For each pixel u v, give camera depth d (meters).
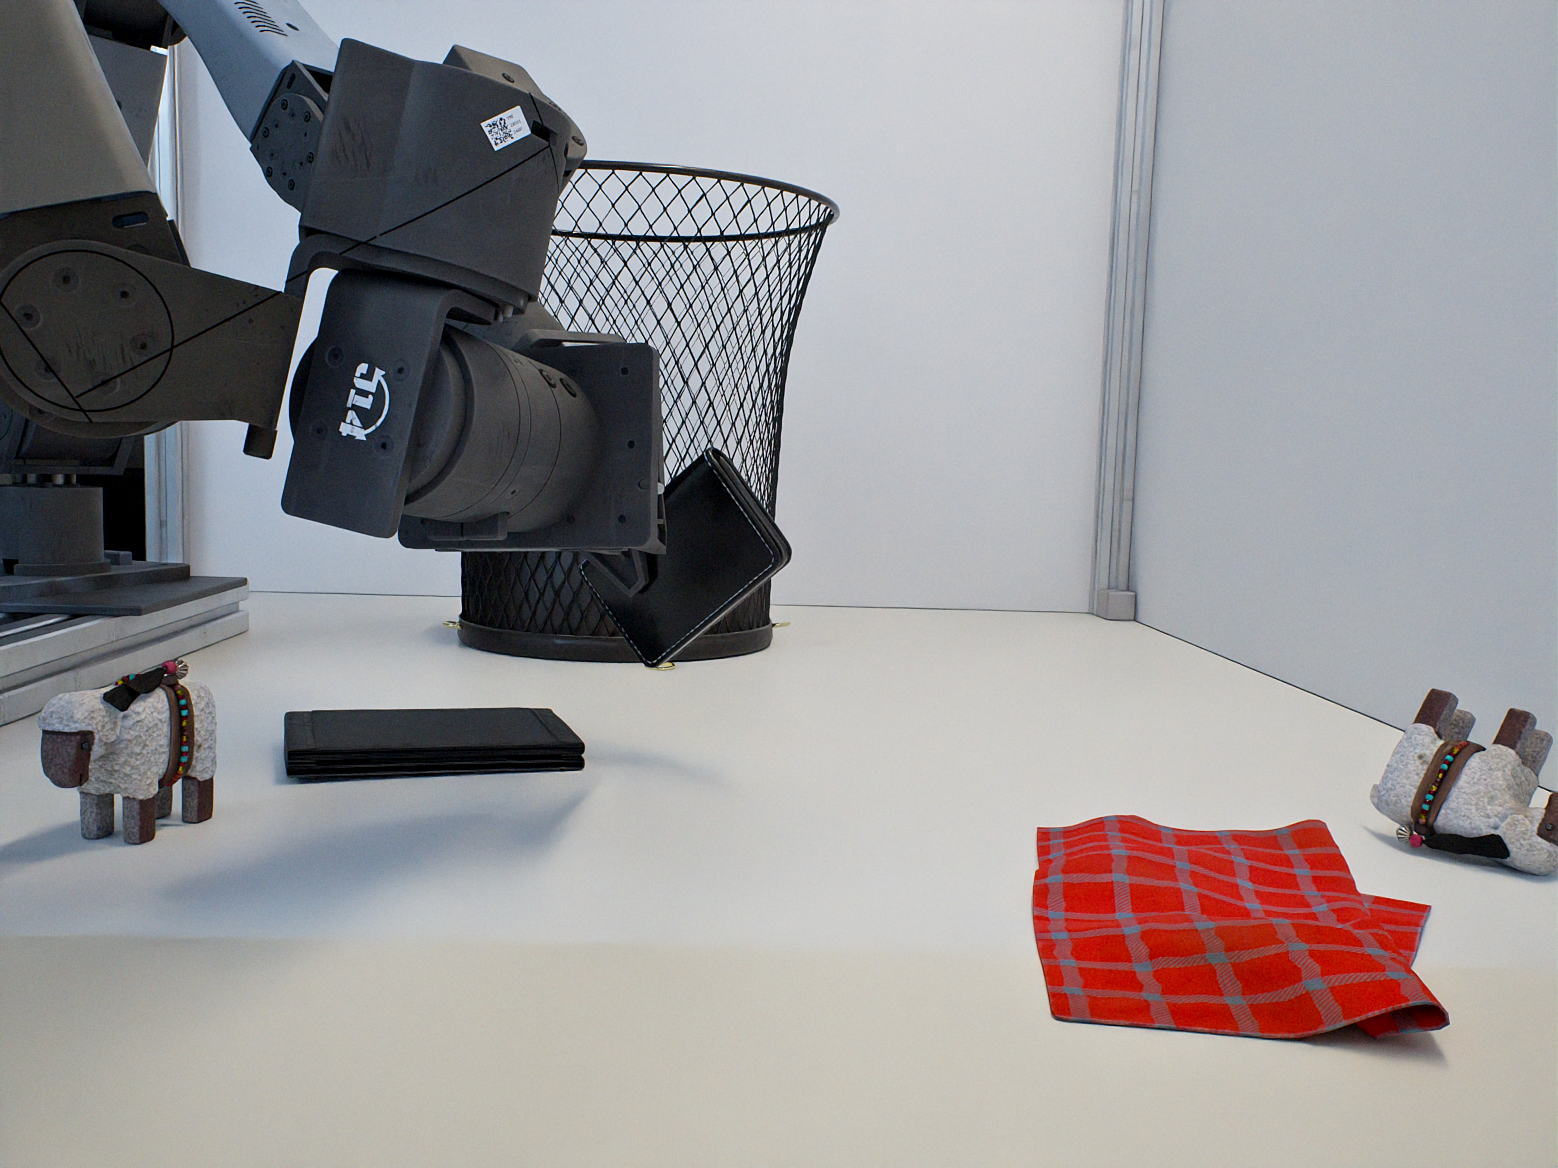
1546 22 0.704
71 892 0.465
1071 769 0.690
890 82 1.332
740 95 1.327
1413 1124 0.331
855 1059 0.354
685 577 0.665
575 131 0.665
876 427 1.364
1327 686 0.922
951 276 1.353
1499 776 0.546
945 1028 0.375
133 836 0.519
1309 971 0.397
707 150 1.331
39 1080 0.332
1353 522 0.891
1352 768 0.714
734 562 0.651
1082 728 0.796
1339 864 0.519
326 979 0.396
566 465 0.486
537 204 0.431
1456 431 0.772
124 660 0.857
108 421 0.389
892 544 1.376
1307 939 0.417
